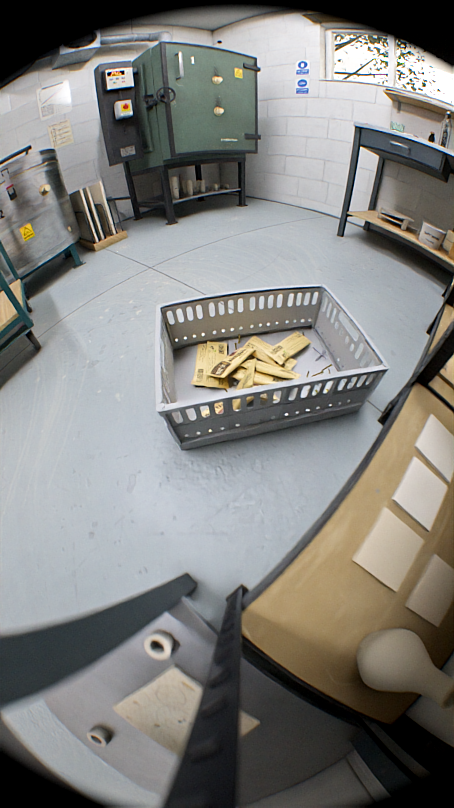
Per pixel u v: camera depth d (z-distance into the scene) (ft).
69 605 1.128
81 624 0.315
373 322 2.542
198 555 1.391
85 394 2.071
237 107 2.515
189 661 0.725
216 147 3.360
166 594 0.818
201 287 2.922
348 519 1.006
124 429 1.868
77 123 2.069
